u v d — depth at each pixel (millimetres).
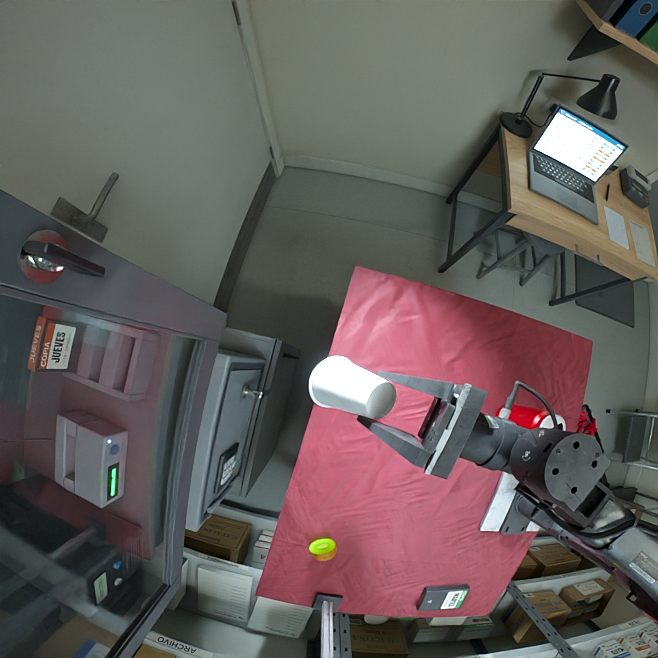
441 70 698
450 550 488
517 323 545
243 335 822
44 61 191
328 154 1386
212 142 781
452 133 1020
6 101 179
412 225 1498
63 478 300
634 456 1128
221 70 611
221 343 819
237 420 644
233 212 1149
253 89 844
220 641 651
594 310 1449
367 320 543
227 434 584
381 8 492
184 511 356
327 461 513
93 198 442
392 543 492
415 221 1501
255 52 692
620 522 159
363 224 1496
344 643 509
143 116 457
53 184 333
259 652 640
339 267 1466
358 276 553
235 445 643
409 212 1508
